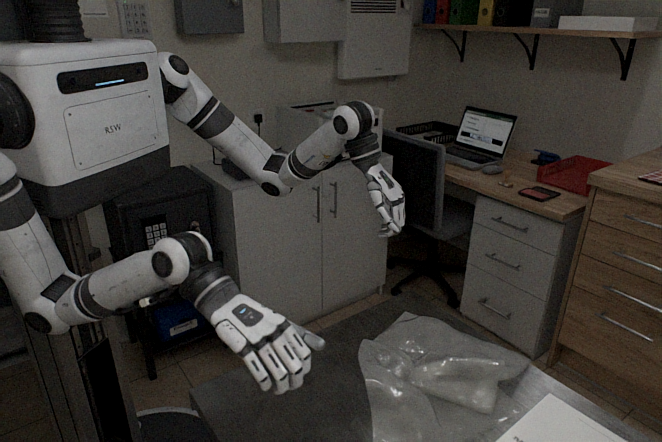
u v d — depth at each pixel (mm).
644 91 2004
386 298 2525
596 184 1650
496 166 2156
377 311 937
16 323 2042
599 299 1783
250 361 571
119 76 802
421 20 2627
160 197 1713
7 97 652
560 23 1972
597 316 1806
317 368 787
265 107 2221
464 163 2261
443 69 2836
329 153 950
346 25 2240
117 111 809
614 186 1602
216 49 1988
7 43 733
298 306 2176
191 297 619
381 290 2547
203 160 2123
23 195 696
